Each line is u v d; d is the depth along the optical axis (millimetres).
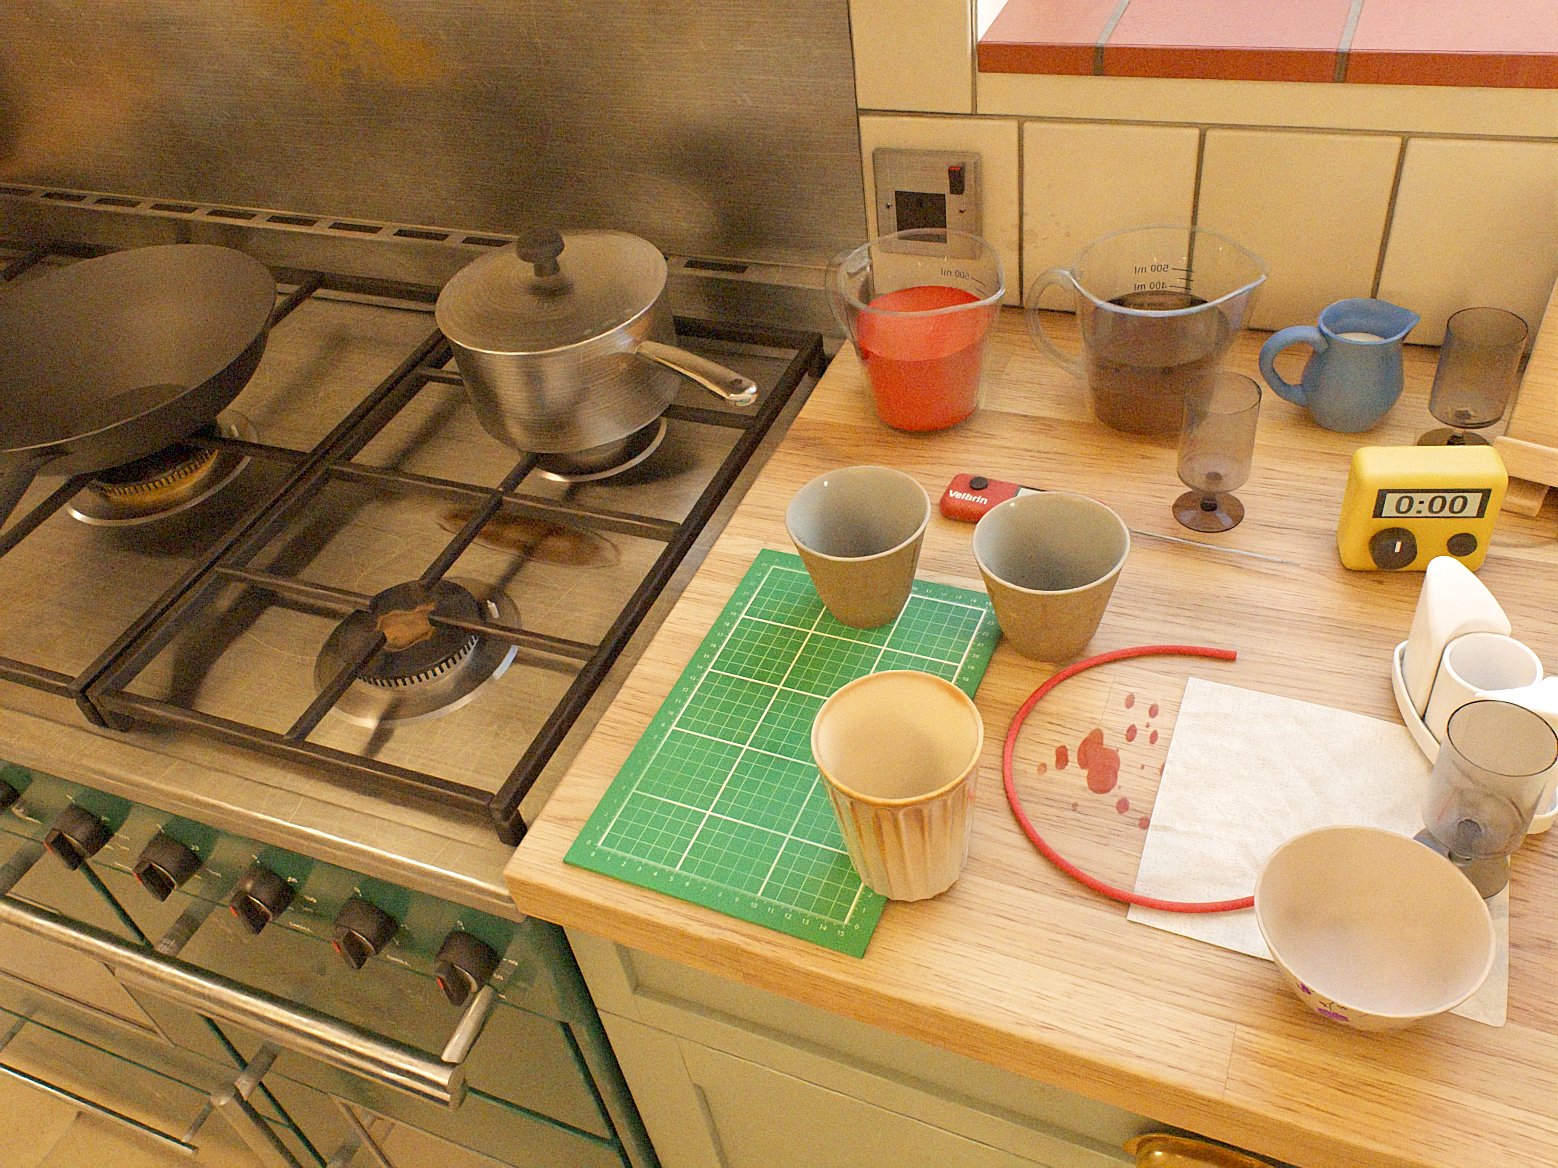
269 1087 1299
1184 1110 615
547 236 992
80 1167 1636
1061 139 978
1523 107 857
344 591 937
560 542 1012
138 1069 1450
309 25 1190
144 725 924
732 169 1113
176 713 872
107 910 1106
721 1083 879
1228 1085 602
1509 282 923
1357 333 918
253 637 978
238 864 905
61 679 911
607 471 1068
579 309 972
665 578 919
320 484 1056
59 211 1462
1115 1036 625
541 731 817
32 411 1130
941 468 951
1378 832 628
